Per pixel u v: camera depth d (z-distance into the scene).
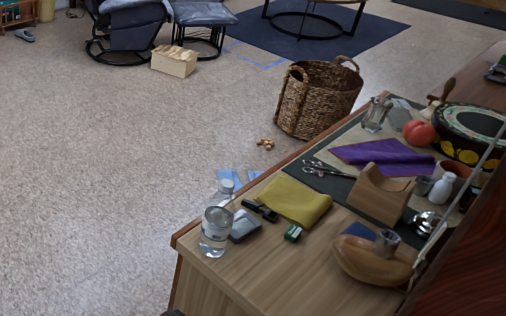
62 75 3.566
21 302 1.876
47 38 4.180
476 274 0.328
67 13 4.731
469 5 4.955
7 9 4.206
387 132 1.466
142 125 2.978
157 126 2.969
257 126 2.971
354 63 2.776
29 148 2.764
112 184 2.490
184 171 2.585
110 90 3.368
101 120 3.027
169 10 3.532
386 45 4.066
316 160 1.345
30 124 2.985
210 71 3.630
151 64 3.658
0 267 2.023
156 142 2.820
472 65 1.868
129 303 1.873
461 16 4.670
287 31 4.240
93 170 2.590
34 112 3.109
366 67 3.697
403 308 0.358
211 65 3.721
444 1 5.066
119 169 2.598
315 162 1.331
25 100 3.243
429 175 1.287
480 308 0.323
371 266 0.953
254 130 2.933
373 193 1.125
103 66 3.700
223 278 1.001
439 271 0.342
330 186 1.248
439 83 3.471
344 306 0.943
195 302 1.129
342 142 1.420
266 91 3.361
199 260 1.047
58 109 3.142
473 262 0.331
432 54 3.909
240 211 1.151
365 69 3.667
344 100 2.630
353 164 1.327
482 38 4.205
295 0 5.081
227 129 2.941
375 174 1.137
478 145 1.279
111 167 2.613
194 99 3.261
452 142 1.334
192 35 4.248
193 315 1.154
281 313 0.929
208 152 2.735
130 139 2.846
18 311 1.841
